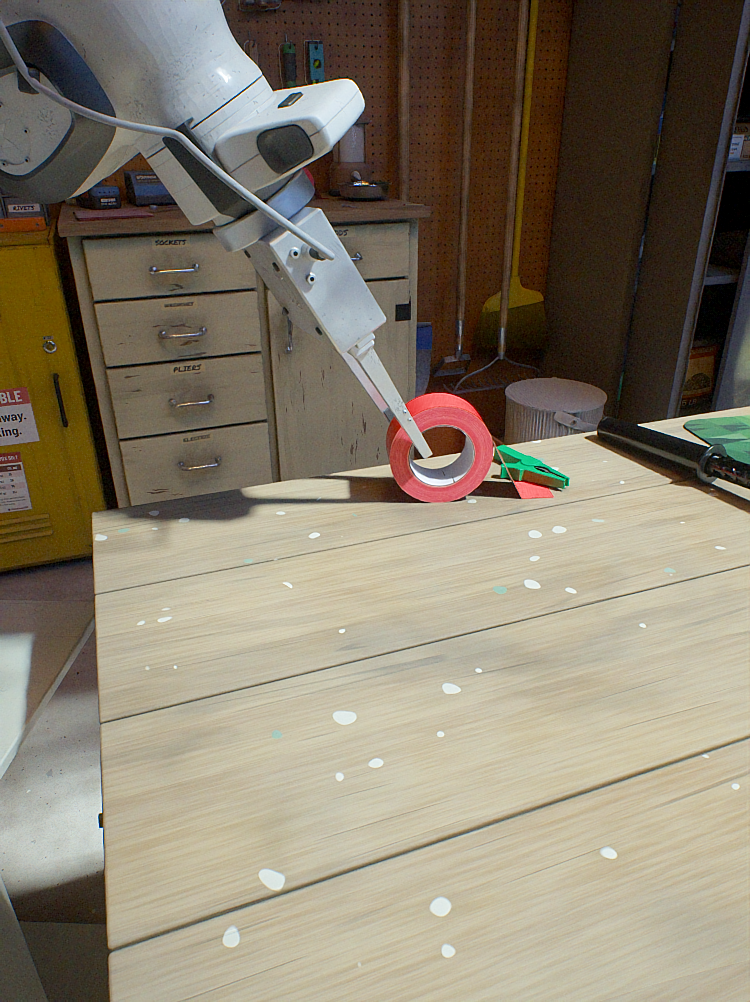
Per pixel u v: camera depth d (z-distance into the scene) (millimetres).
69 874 1175
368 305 463
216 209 435
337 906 286
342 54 2067
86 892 1147
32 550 1917
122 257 1624
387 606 465
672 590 477
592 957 267
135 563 514
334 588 484
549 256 2566
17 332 1680
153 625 450
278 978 262
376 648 427
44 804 1298
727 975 261
